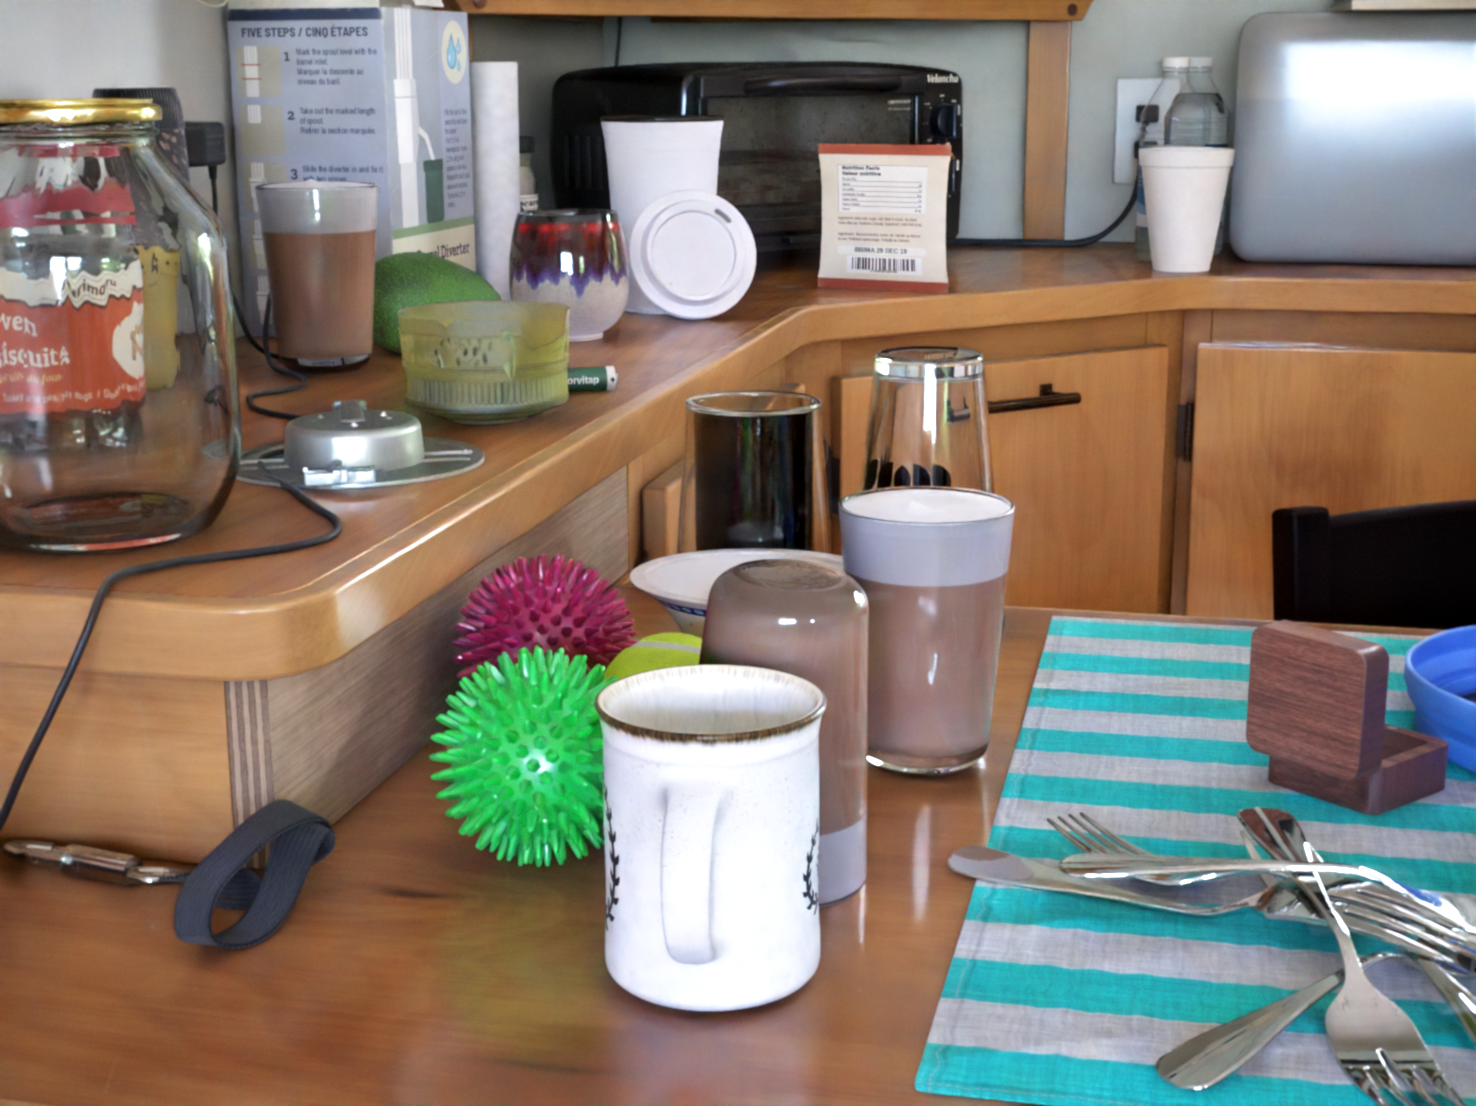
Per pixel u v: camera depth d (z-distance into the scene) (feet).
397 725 2.860
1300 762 2.688
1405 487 6.048
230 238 4.731
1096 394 5.930
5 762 2.561
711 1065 2.018
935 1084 1.972
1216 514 6.196
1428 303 5.911
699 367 4.266
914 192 5.604
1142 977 2.201
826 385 5.482
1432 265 6.346
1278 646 2.689
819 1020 2.113
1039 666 3.344
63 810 2.557
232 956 2.271
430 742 2.990
